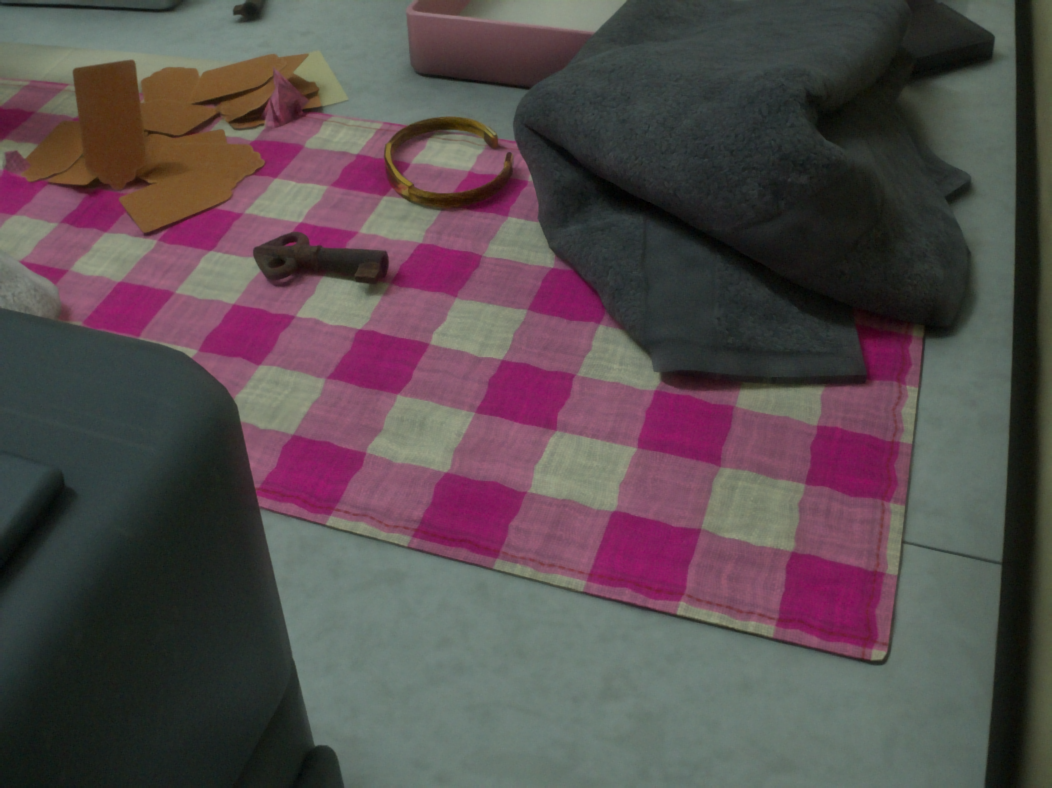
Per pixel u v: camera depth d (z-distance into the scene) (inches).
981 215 18.47
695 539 13.59
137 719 5.28
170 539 5.37
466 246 18.19
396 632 12.85
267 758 6.67
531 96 17.70
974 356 15.88
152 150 20.65
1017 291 22.24
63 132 21.63
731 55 17.61
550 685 12.26
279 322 16.96
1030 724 12.48
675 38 20.40
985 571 13.07
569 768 11.51
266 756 6.67
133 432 5.60
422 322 16.81
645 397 15.46
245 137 21.14
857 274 15.76
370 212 19.02
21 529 5.02
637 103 16.80
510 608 13.04
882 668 12.18
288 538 13.93
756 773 11.35
